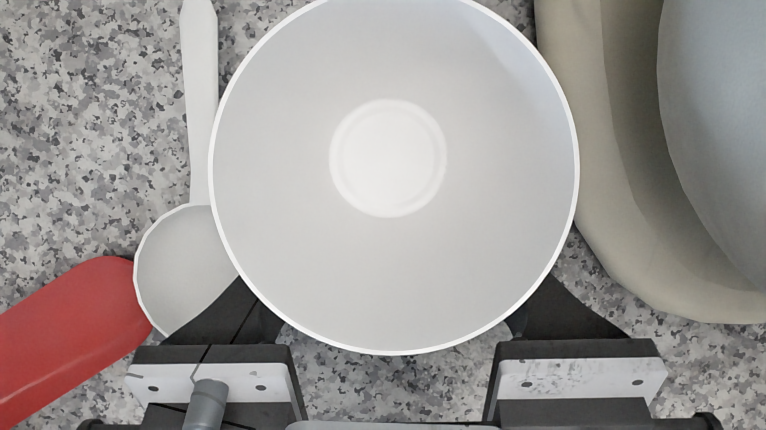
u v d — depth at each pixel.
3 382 0.251
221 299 0.171
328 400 0.264
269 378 0.138
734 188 0.111
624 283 0.230
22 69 0.241
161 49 0.240
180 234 0.241
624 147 0.211
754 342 0.261
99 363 0.246
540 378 0.138
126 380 0.139
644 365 0.137
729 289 0.220
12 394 0.251
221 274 0.252
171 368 0.140
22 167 0.248
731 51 0.101
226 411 0.145
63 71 0.241
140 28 0.239
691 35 0.122
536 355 0.140
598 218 0.221
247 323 0.163
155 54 0.240
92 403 0.265
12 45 0.240
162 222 0.228
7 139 0.246
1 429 0.247
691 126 0.129
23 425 0.266
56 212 0.251
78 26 0.239
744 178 0.106
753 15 0.094
